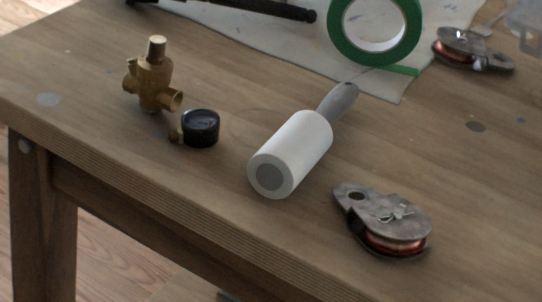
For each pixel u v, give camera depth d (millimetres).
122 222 1071
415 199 959
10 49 1083
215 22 1212
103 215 1084
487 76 1213
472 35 1247
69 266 1236
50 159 1091
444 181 994
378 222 869
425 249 877
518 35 1341
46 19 1157
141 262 2074
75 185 1089
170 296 1650
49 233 1157
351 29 1258
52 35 1125
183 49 1143
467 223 938
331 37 1162
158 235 1045
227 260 1001
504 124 1116
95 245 2095
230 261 999
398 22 1302
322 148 953
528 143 1088
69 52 1097
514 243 922
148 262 2078
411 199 958
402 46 1153
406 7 1122
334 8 1139
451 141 1063
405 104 1116
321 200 933
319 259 858
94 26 1159
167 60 988
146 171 927
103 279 2009
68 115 987
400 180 983
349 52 1170
